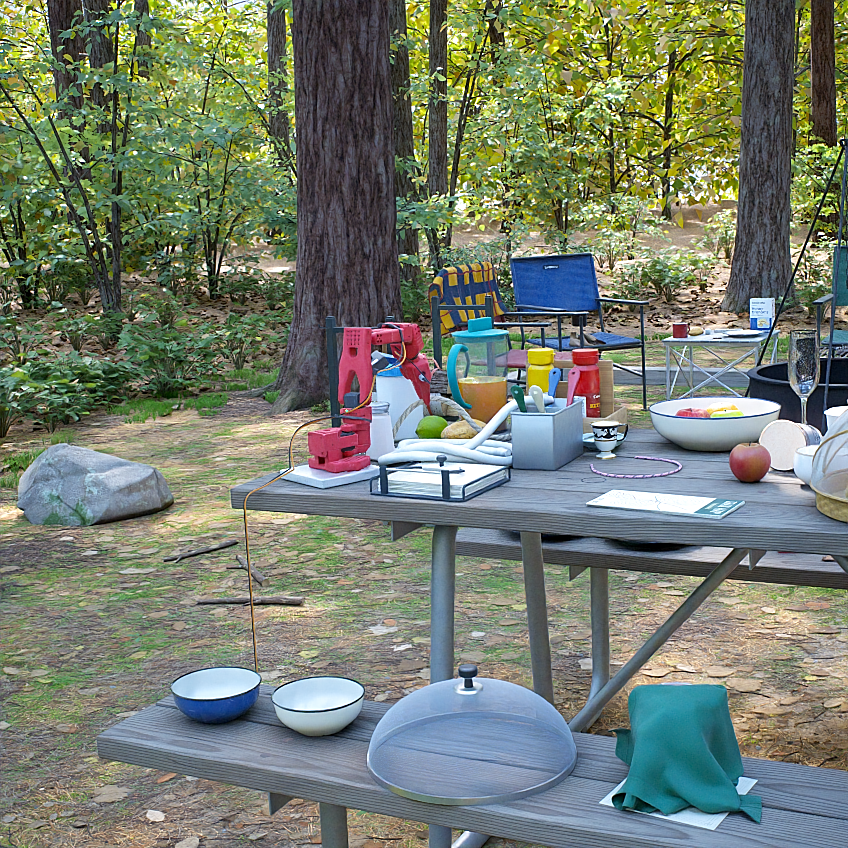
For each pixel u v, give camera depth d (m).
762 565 2.767
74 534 5.132
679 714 1.710
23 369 7.849
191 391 8.845
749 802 1.697
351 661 3.566
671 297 13.515
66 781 2.880
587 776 1.808
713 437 2.392
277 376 8.565
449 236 14.438
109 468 5.387
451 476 2.213
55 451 5.457
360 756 1.906
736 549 2.281
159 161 15.106
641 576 4.222
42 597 4.295
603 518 2.005
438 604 2.320
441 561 2.314
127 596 4.273
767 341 5.849
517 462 2.364
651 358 9.642
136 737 2.011
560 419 2.350
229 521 5.224
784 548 1.883
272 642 3.756
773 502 2.031
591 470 2.328
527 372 2.691
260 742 1.973
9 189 11.104
